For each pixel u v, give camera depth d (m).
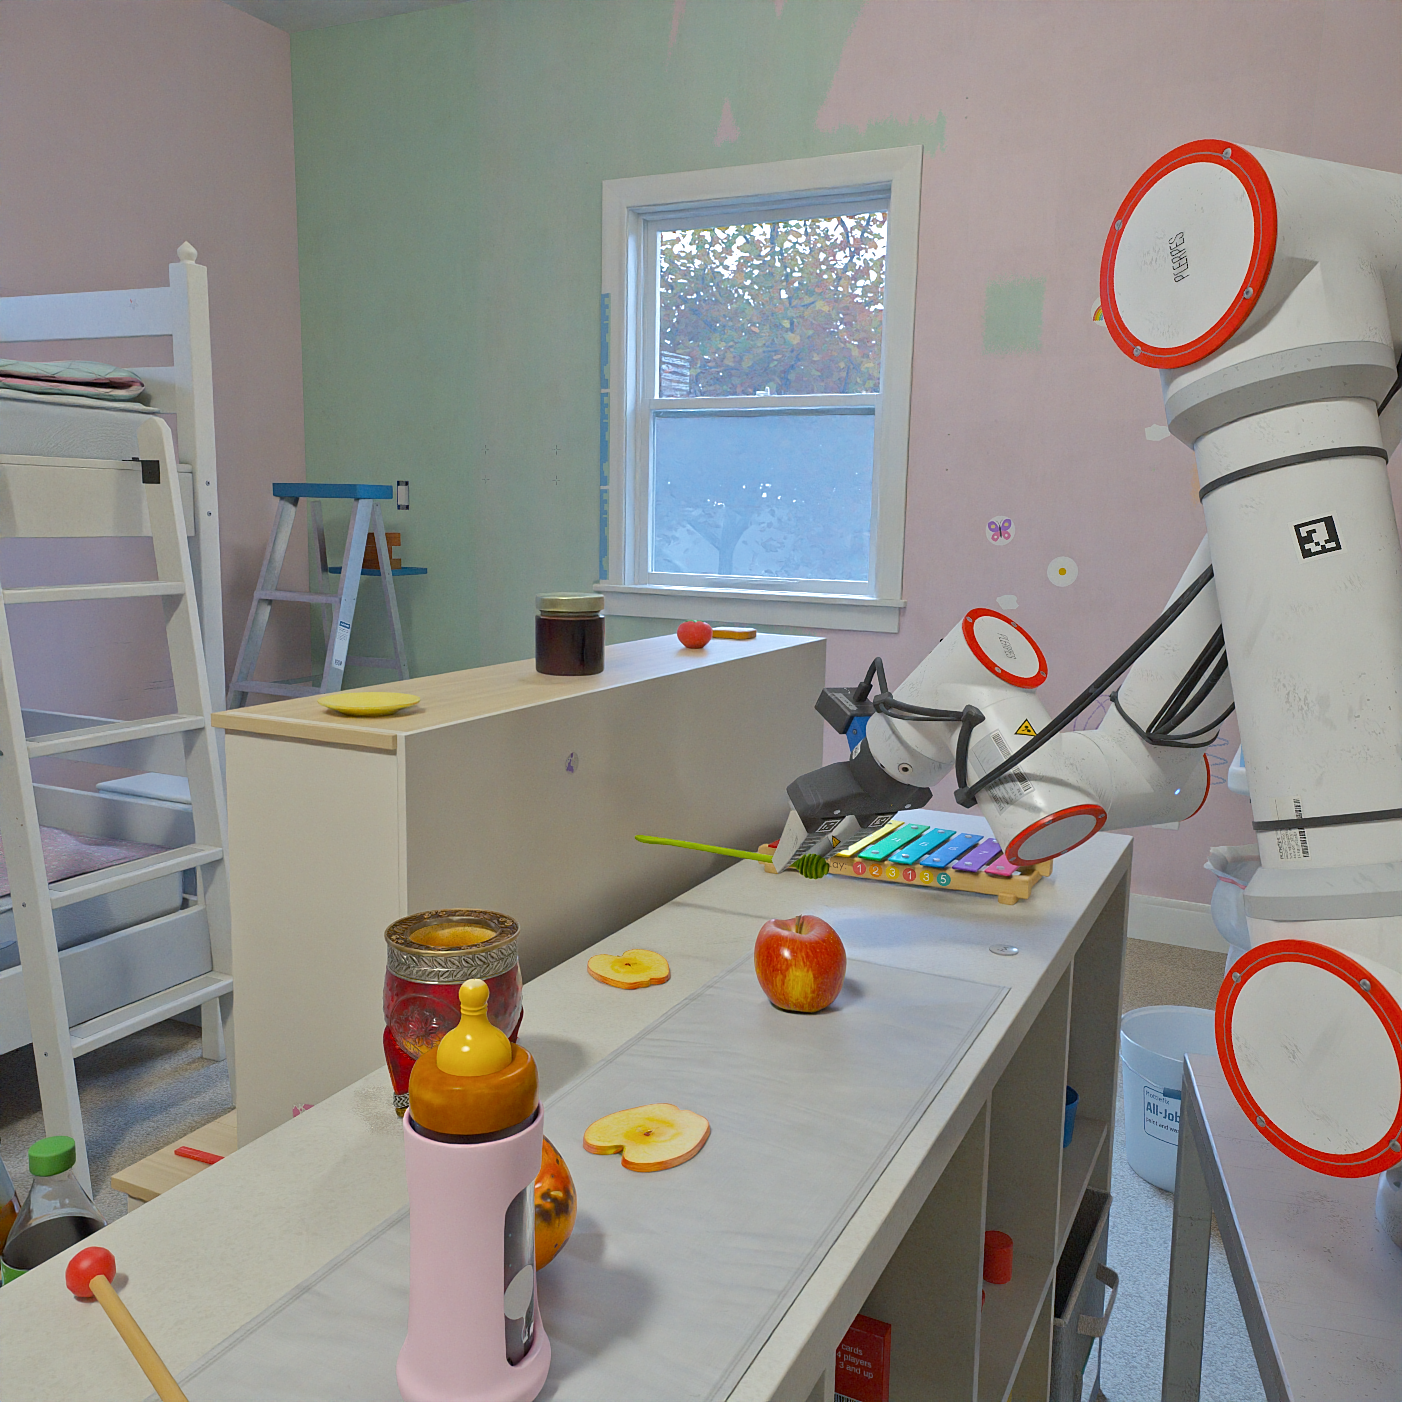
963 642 0.974
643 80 3.955
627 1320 0.649
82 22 3.824
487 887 1.106
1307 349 0.660
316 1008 1.067
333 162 4.516
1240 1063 0.689
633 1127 0.834
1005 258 3.542
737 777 1.565
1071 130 3.428
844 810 1.086
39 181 3.737
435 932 0.884
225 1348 0.625
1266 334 0.667
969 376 3.625
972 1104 0.933
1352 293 0.666
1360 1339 0.674
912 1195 0.801
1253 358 0.669
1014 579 3.640
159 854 2.381
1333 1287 0.717
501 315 4.290
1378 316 0.673
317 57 4.488
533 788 1.157
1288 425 0.671
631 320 4.103
